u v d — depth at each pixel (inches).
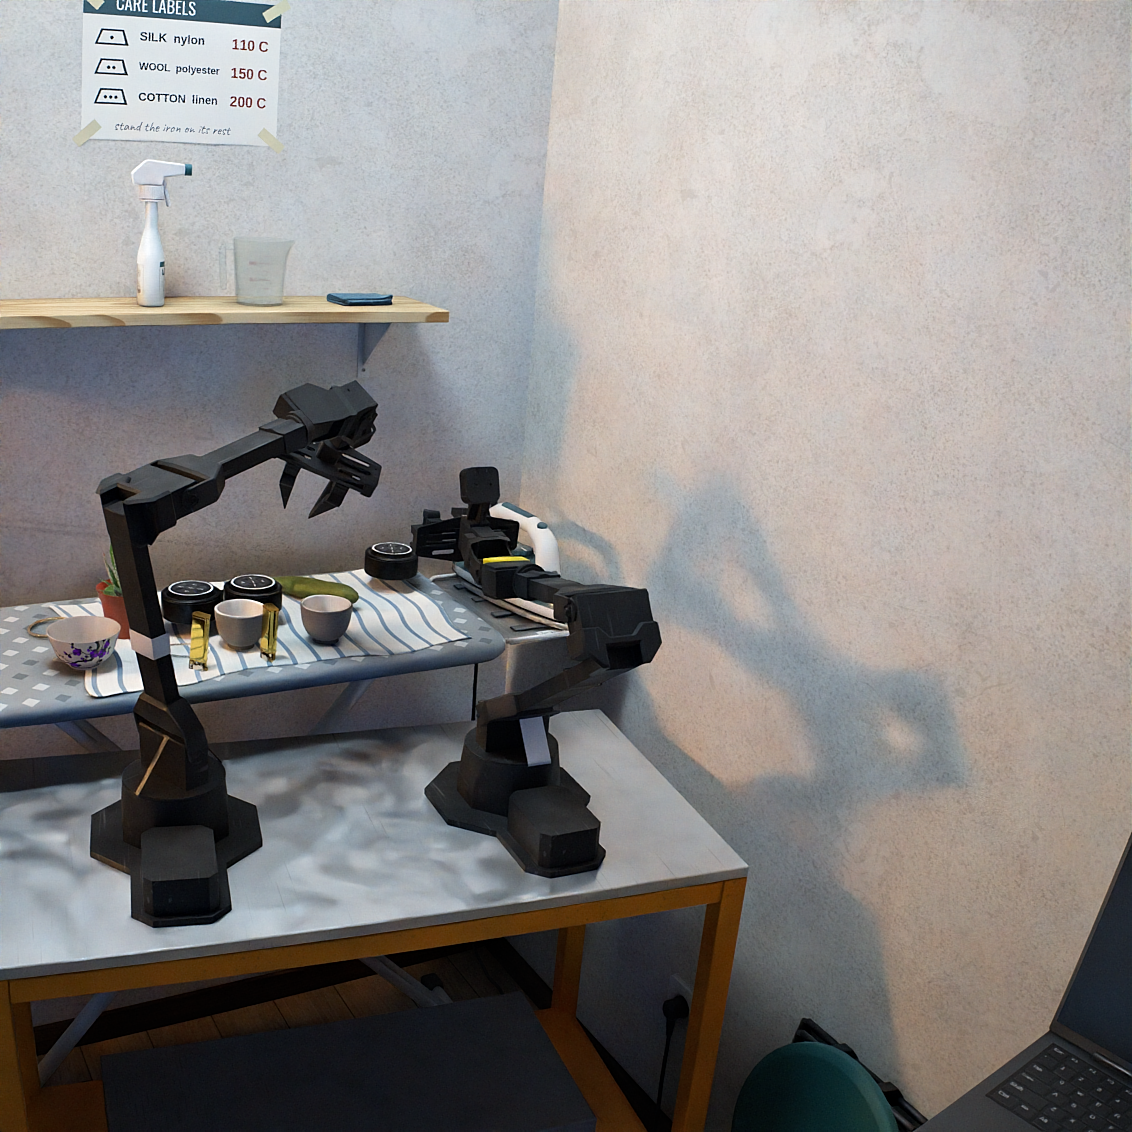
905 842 63.20
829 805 67.86
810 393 66.02
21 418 73.31
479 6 79.58
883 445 61.95
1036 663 55.23
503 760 64.26
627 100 76.98
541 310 88.16
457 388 87.84
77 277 72.41
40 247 70.76
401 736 72.94
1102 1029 43.02
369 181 79.77
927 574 60.33
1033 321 53.47
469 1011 77.46
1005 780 57.32
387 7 76.57
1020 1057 42.91
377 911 56.40
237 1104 67.68
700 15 70.12
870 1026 66.51
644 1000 85.58
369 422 63.53
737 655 73.45
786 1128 67.14
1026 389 54.21
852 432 63.69
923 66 56.90
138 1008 89.70
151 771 59.66
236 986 93.54
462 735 73.77
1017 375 54.54
